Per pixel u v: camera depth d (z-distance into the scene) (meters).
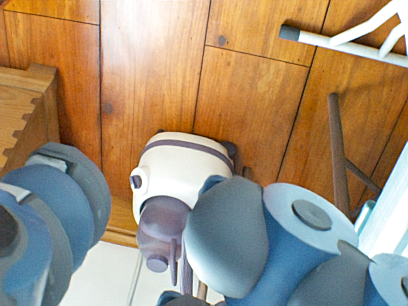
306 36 1.184
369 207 0.433
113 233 1.608
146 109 1.439
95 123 1.501
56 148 0.110
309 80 1.296
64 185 0.098
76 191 0.100
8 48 1.358
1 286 0.067
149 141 1.446
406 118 1.327
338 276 0.084
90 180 0.106
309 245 0.085
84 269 1.529
